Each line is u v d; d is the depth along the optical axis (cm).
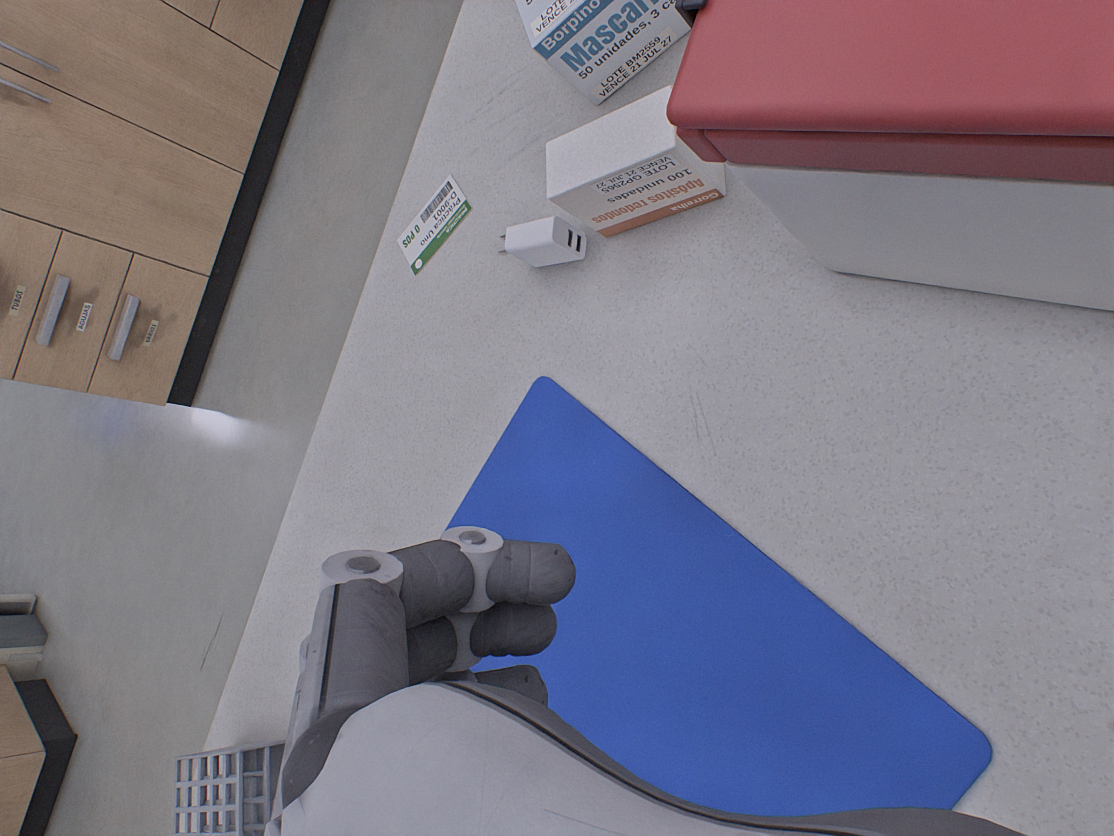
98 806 233.8
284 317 222.9
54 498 305.3
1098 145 21.5
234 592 210.4
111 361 219.7
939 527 37.9
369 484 66.5
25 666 280.7
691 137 30.6
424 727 7.0
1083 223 26.7
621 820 6.3
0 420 367.7
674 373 49.4
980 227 30.1
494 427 58.5
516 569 12.9
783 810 39.6
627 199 49.5
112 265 212.7
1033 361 36.8
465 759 6.7
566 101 60.7
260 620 72.6
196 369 245.9
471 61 69.5
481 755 6.8
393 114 208.4
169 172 216.8
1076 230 27.5
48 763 246.7
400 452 64.8
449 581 12.2
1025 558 35.4
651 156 44.7
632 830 6.2
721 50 28.5
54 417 323.3
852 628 39.2
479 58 68.8
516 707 7.4
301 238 225.8
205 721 206.7
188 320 232.9
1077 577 34.1
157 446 257.5
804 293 44.9
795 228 37.9
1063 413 35.7
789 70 26.5
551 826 6.2
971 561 36.8
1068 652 33.8
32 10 183.5
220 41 216.9
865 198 31.0
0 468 353.7
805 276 45.0
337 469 69.8
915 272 38.7
